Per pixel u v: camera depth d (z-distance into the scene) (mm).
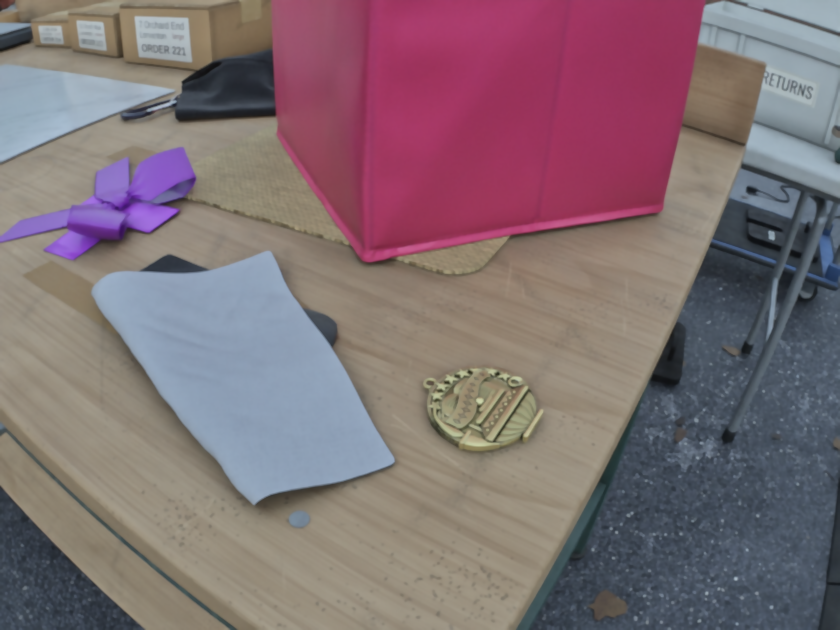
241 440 281
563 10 367
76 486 275
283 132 578
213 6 758
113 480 272
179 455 288
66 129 634
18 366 327
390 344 363
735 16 1054
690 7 405
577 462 299
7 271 406
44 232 451
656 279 436
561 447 307
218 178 524
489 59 366
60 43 1032
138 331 332
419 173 396
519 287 417
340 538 259
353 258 434
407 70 350
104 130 635
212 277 399
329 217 473
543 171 443
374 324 377
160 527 255
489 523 269
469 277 423
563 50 388
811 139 1093
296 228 460
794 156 1010
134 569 840
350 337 366
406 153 383
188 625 782
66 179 531
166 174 481
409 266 429
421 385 337
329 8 369
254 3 817
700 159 644
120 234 445
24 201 496
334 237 449
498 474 292
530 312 395
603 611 1104
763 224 2129
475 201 432
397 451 300
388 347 361
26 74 868
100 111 680
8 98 758
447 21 341
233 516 264
